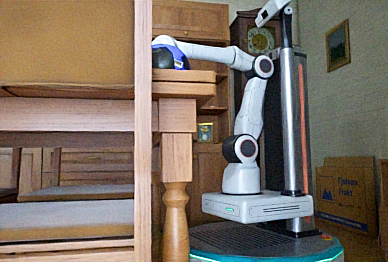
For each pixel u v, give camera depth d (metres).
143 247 0.495
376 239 2.160
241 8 3.301
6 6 0.471
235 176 1.172
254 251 1.016
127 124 0.669
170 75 0.629
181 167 0.660
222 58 1.227
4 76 0.479
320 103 3.005
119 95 0.636
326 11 2.924
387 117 2.216
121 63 0.505
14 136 1.259
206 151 2.525
